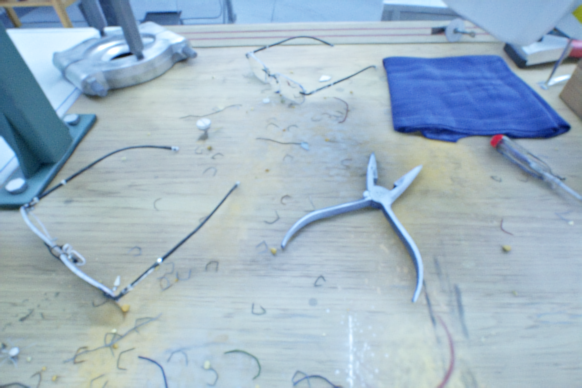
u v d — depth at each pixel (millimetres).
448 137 370
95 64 462
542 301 243
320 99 435
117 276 267
